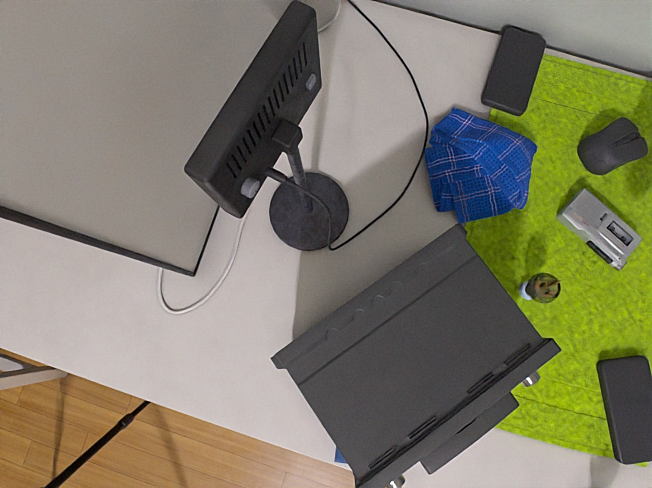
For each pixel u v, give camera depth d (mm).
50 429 1338
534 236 654
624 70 732
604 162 644
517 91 678
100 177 365
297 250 658
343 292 646
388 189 673
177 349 634
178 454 1322
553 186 667
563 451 604
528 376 437
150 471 1314
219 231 665
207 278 652
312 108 698
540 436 604
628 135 653
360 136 689
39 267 658
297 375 451
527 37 695
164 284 651
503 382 436
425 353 450
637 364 603
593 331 628
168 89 428
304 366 453
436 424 434
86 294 650
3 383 1085
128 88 365
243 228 665
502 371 445
